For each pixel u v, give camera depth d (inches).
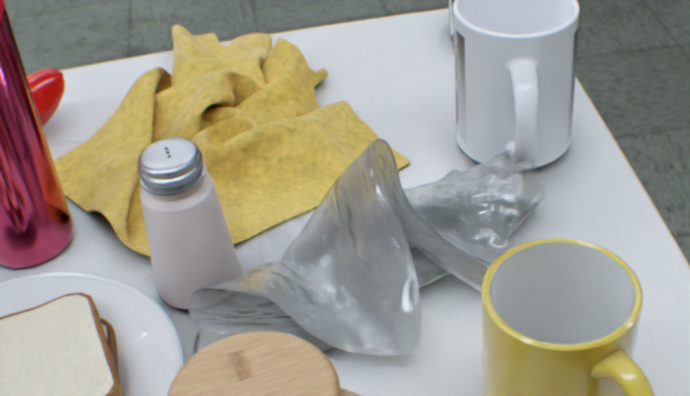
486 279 20.81
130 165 29.56
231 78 30.38
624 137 78.97
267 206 28.62
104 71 34.58
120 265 27.33
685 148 77.72
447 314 25.50
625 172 29.23
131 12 97.45
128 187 28.29
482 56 26.66
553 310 22.98
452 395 23.64
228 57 32.60
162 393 23.13
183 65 32.59
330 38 35.26
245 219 28.20
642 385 19.36
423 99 32.27
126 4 98.76
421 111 31.80
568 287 22.43
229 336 21.47
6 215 26.01
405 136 30.89
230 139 28.77
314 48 34.83
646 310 25.29
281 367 20.76
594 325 22.80
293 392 20.27
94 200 28.99
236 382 20.52
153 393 23.24
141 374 23.83
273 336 21.38
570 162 29.66
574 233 27.44
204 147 28.43
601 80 84.83
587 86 84.24
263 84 31.66
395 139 30.80
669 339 24.56
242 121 29.50
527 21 29.05
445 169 29.65
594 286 22.06
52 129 32.22
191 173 23.42
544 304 22.84
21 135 24.93
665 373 23.81
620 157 29.74
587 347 19.42
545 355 19.61
